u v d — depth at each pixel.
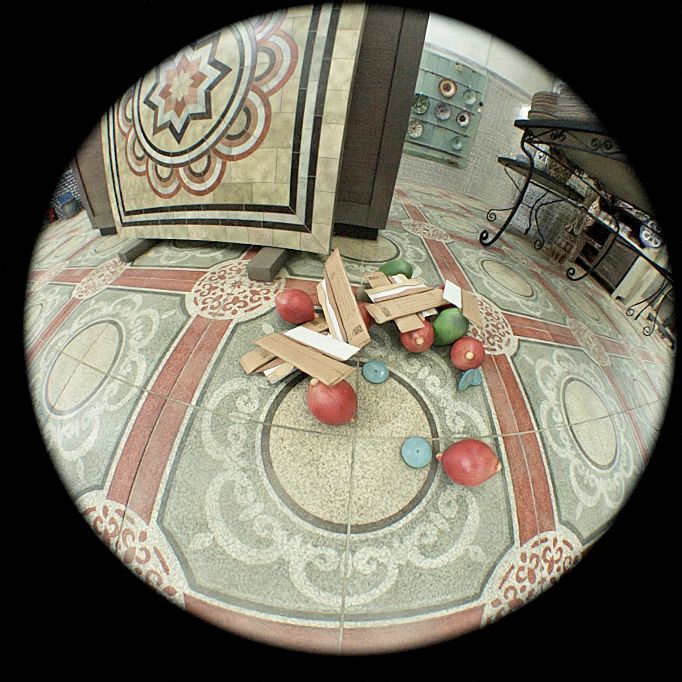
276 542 0.184
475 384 0.382
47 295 0.367
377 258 0.686
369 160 0.559
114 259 0.557
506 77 1.230
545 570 0.132
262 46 0.220
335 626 0.111
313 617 0.118
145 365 0.314
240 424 0.286
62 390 0.213
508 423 0.331
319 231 0.525
